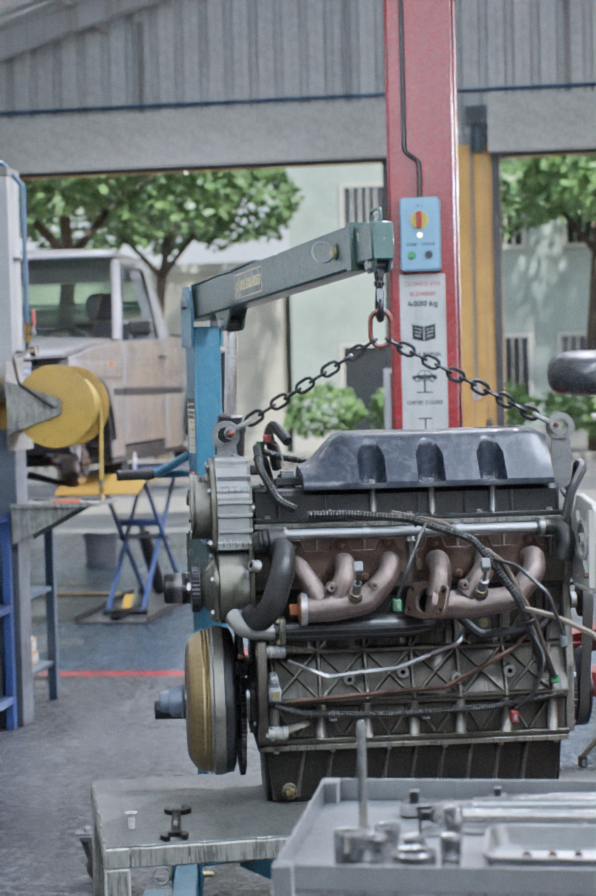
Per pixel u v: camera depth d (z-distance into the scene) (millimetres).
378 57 16829
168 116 16697
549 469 3438
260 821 3296
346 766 3445
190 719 3400
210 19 17009
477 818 2297
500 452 3463
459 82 16727
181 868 4546
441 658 3461
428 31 5858
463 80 16681
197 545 4816
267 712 3344
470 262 16641
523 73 16601
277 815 3339
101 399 7449
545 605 3480
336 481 3396
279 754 3433
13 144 16927
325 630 3361
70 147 16847
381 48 16821
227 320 4521
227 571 3359
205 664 3405
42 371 7242
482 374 16666
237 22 16972
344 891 2023
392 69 5880
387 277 16655
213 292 4614
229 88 17049
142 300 11689
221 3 16987
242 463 3432
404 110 5865
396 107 5883
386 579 3319
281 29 16953
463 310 16668
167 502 11649
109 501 7419
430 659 3459
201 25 17065
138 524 11354
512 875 1993
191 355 4835
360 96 16667
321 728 3412
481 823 2318
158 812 3387
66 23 15838
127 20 17168
